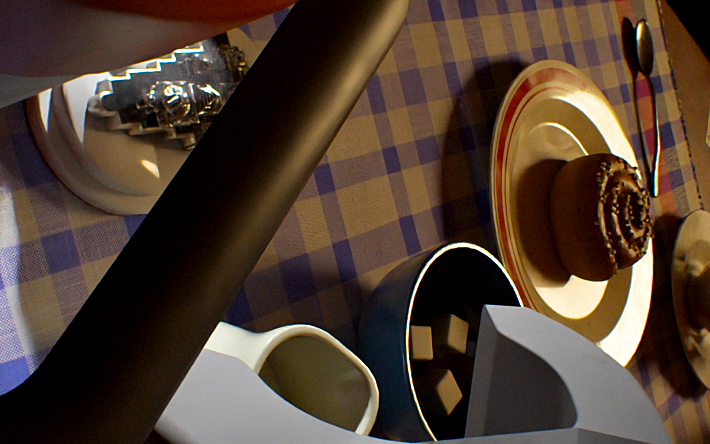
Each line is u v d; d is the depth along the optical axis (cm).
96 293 12.5
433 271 48.9
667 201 77.3
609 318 64.7
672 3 284.4
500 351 24.2
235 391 20.6
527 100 59.9
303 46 14.5
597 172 60.8
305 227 45.8
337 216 47.7
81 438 12.0
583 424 19.9
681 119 81.6
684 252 74.6
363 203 49.3
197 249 13.1
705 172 84.1
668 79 80.7
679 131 81.0
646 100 76.9
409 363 46.7
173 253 12.9
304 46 14.5
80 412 12.0
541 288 59.9
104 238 37.4
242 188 13.6
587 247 60.1
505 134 57.3
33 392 11.8
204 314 13.3
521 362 23.4
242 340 32.6
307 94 14.4
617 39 74.5
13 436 11.5
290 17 14.7
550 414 22.3
